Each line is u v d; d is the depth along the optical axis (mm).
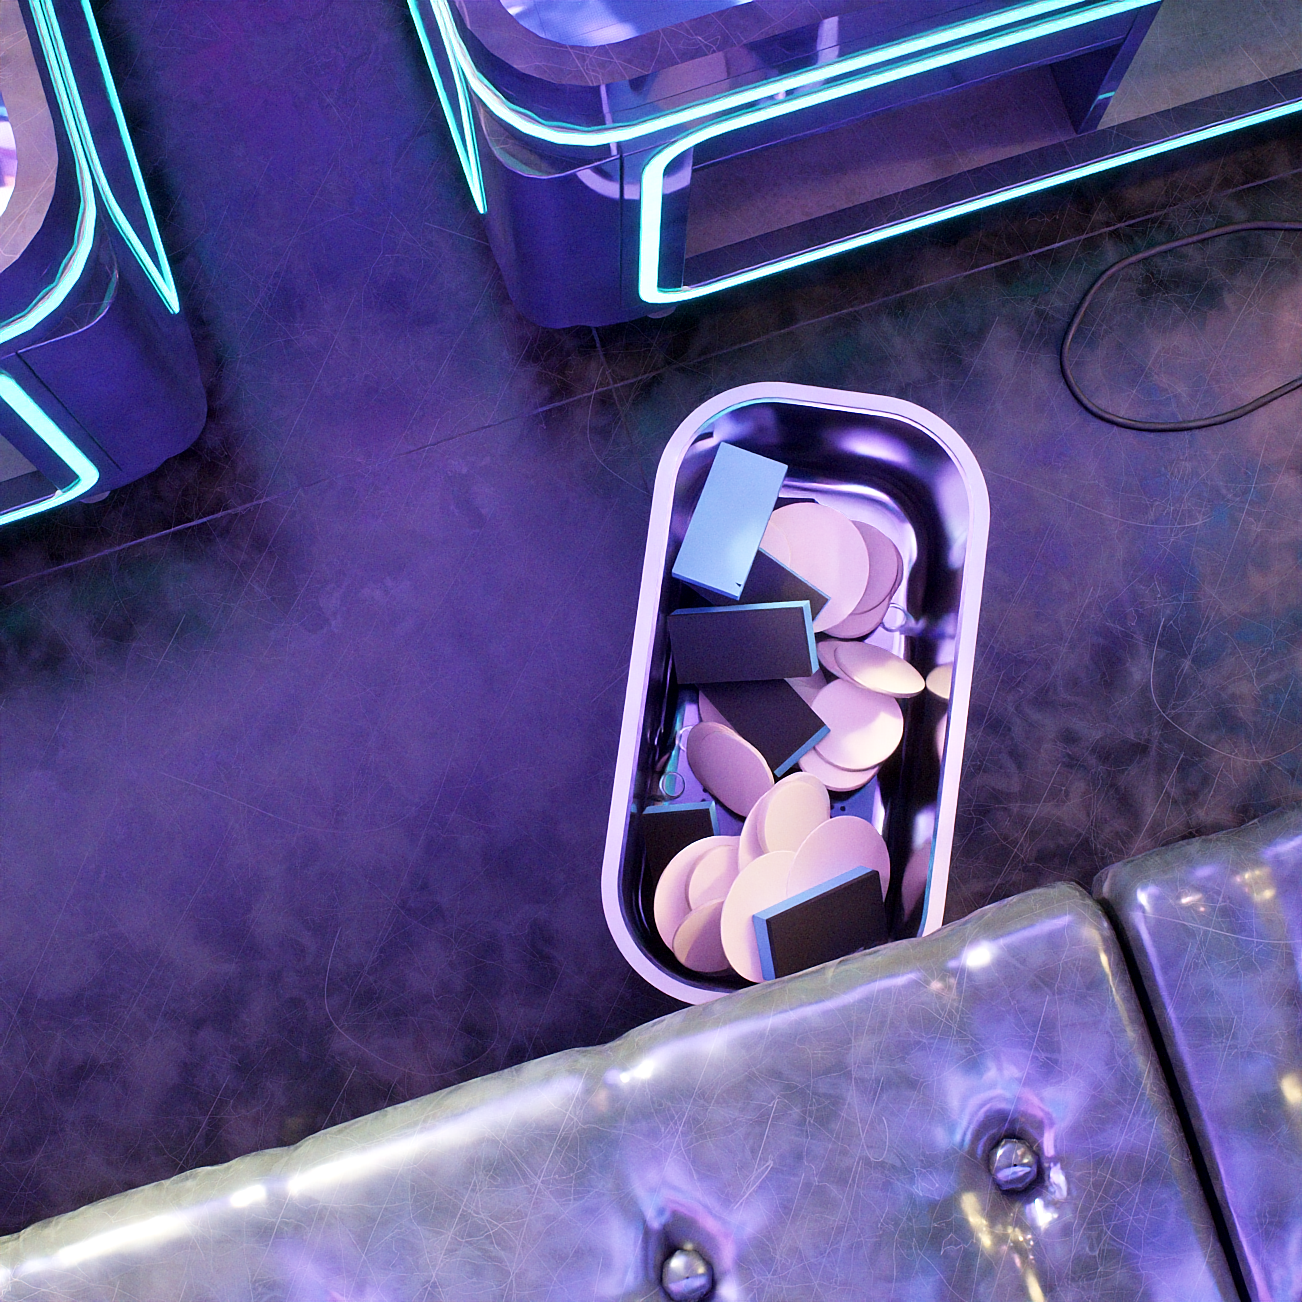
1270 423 1917
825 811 1813
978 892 1868
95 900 1866
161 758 1880
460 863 1870
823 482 1907
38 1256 1424
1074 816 1876
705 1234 1429
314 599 1897
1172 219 1939
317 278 1931
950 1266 1417
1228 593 1899
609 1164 1424
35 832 1872
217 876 1868
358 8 1961
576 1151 1422
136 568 1900
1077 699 1888
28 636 1893
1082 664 1891
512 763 1880
